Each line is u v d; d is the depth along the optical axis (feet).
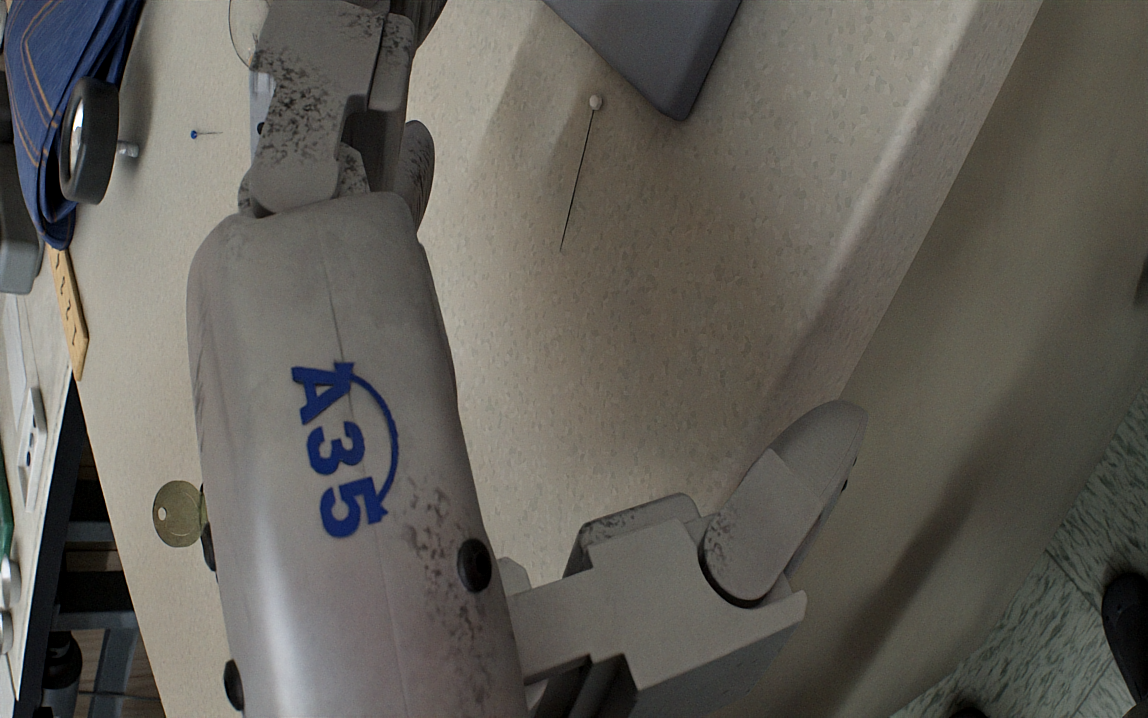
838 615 1.555
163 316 1.539
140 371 1.607
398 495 0.378
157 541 1.510
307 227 0.420
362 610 0.360
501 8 0.951
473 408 0.939
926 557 1.784
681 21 0.735
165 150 1.591
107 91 1.587
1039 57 0.959
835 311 0.698
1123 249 1.684
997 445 1.716
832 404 0.601
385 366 0.398
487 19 0.966
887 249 0.704
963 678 3.293
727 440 0.726
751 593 0.492
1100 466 2.989
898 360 1.118
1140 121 1.355
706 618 0.477
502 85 0.941
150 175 1.638
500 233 0.928
